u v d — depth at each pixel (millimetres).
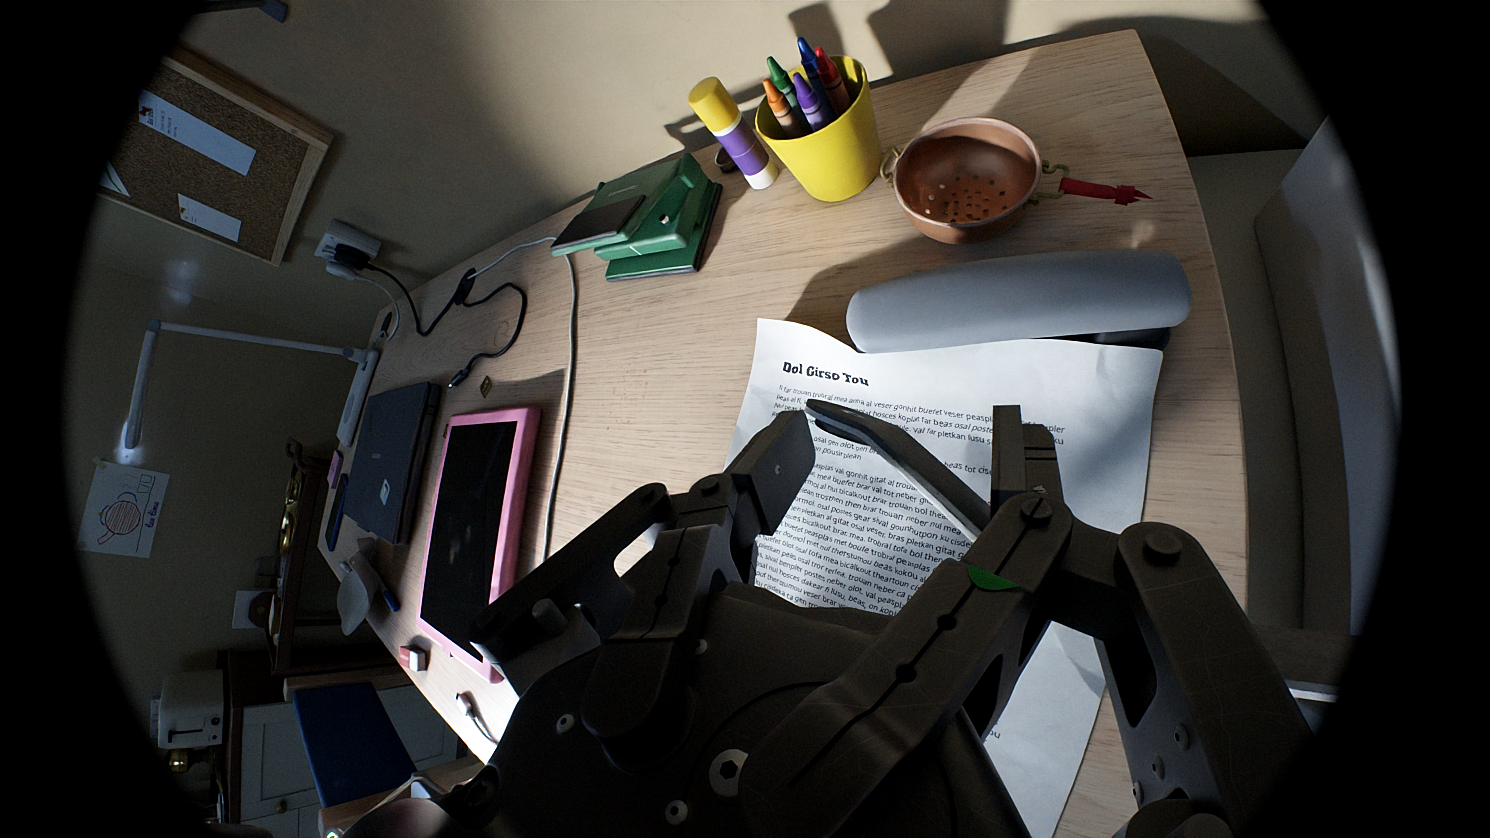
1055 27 213
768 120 247
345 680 654
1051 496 66
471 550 376
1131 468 153
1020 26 220
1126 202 153
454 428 457
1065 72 202
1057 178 195
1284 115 200
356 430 790
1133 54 181
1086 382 166
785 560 228
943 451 199
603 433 335
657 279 348
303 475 1149
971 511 96
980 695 58
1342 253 139
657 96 333
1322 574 151
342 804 415
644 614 66
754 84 310
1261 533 189
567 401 369
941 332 160
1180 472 142
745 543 107
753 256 297
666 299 335
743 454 124
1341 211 136
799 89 199
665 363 317
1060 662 149
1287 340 190
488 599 343
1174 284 126
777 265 283
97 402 807
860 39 257
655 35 275
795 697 52
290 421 1306
